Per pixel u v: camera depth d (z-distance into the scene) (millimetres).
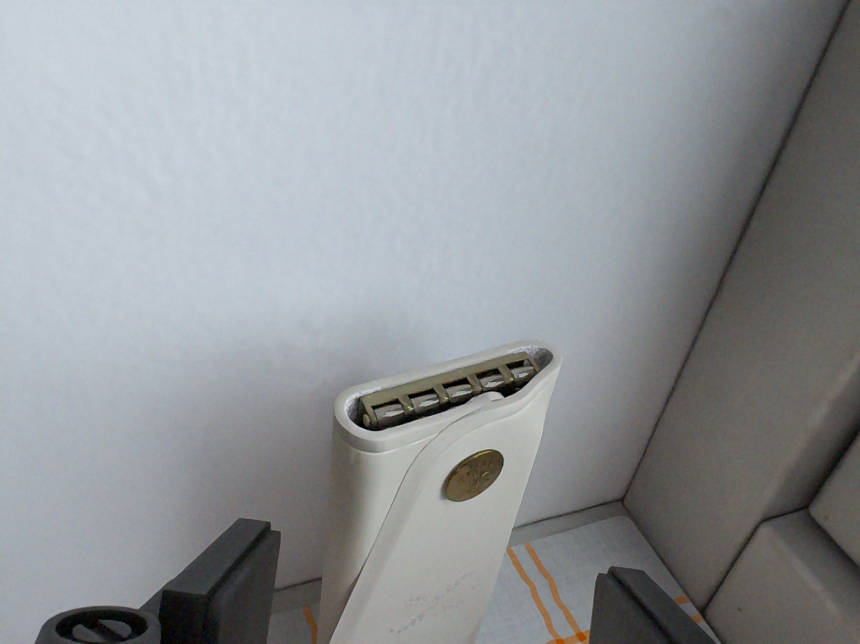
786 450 211
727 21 171
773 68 185
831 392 196
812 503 223
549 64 161
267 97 142
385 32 143
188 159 143
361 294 180
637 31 164
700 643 90
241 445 196
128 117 134
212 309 166
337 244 168
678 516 259
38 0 118
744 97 188
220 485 202
